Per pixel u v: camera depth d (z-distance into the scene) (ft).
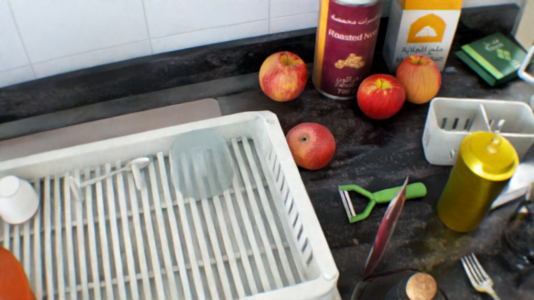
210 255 2.134
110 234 2.196
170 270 2.042
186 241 2.136
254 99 2.799
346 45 2.512
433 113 2.373
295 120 2.693
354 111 2.737
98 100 2.776
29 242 2.114
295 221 2.247
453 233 2.222
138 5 2.475
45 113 2.731
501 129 2.567
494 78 2.856
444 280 2.066
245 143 2.498
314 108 2.752
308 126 2.434
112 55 2.658
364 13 2.366
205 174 2.362
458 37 3.164
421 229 2.242
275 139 2.184
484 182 1.915
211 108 2.731
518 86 2.890
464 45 3.143
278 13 2.752
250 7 2.674
